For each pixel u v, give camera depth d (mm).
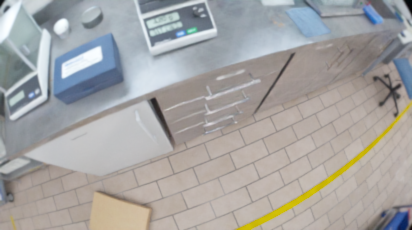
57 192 1255
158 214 1262
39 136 495
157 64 576
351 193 1309
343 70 1227
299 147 1429
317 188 1331
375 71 1721
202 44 601
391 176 1340
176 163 1376
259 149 1420
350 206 1274
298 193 1322
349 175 1358
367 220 1219
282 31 635
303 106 1535
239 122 1478
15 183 1228
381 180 1333
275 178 1357
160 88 554
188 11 549
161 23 540
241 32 623
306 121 1495
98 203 1184
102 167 1084
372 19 712
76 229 1176
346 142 1448
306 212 1275
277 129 1469
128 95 543
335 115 1521
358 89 1621
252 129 1464
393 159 1396
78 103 533
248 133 1455
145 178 1336
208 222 1256
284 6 683
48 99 535
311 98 1561
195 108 834
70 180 1296
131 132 791
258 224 1253
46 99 535
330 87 1605
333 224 1233
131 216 1171
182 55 587
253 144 1430
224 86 747
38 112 520
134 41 603
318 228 1230
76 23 640
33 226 1124
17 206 1158
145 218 1171
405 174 1338
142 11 513
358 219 1230
